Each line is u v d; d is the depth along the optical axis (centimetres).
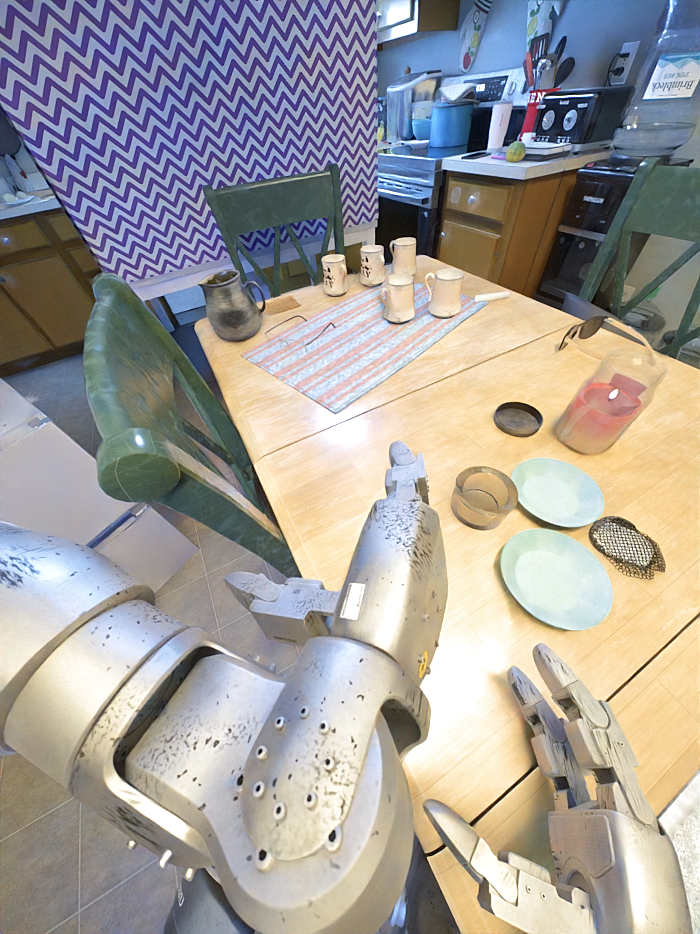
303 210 111.9
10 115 78.5
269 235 125.3
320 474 49.0
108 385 30.1
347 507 44.7
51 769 9.6
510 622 33.6
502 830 24.2
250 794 8.3
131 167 95.0
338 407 58.4
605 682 29.6
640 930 14.2
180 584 117.0
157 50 82.7
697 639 31.1
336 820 7.6
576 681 22.1
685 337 81.2
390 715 13.5
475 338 71.0
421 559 13.7
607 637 32.0
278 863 7.3
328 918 6.6
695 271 134.6
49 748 9.5
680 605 33.2
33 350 220.3
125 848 74.7
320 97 104.9
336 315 82.9
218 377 70.3
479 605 35.0
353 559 14.4
